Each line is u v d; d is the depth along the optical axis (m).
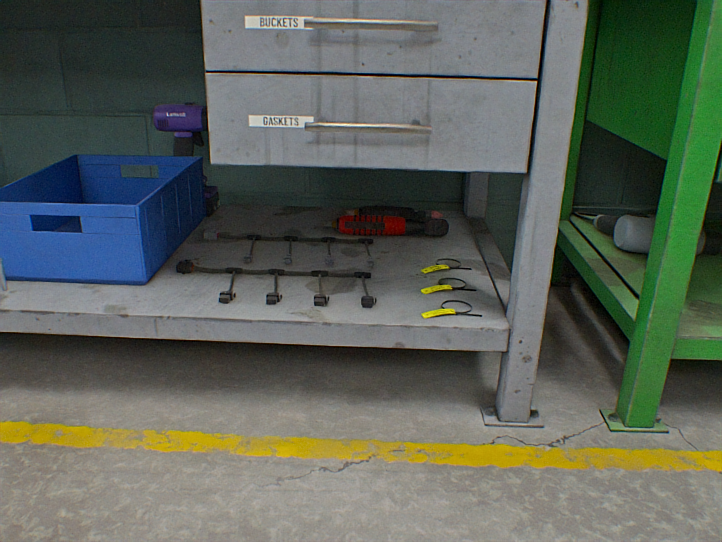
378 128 0.819
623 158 1.530
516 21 0.802
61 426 1.008
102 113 1.543
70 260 1.083
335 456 0.958
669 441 1.003
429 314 1.012
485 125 0.854
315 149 0.877
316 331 0.992
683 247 0.904
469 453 0.970
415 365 1.216
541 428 1.033
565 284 1.591
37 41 1.479
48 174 1.294
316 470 0.927
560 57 0.816
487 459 0.957
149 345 1.267
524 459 0.958
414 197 1.593
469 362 1.231
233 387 1.131
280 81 0.843
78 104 1.534
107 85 1.513
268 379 1.159
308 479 0.908
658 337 0.961
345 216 1.373
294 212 1.532
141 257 1.076
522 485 0.904
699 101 0.824
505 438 1.007
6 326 1.013
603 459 0.959
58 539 0.787
